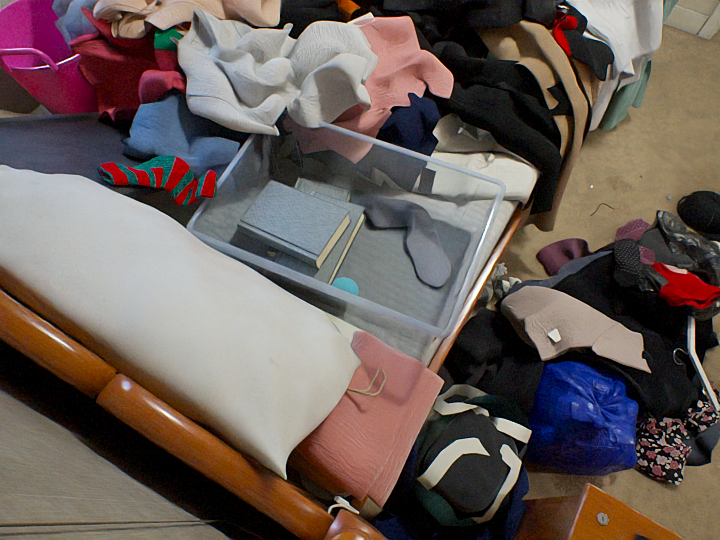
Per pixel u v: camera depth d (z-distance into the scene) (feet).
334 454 3.030
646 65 6.380
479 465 4.084
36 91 4.027
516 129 4.181
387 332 3.633
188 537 1.669
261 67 3.752
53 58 4.542
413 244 3.897
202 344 2.162
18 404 1.883
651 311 5.206
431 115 4.037
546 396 4.578
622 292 5.392
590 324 4.795
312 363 2.577
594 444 4.185
